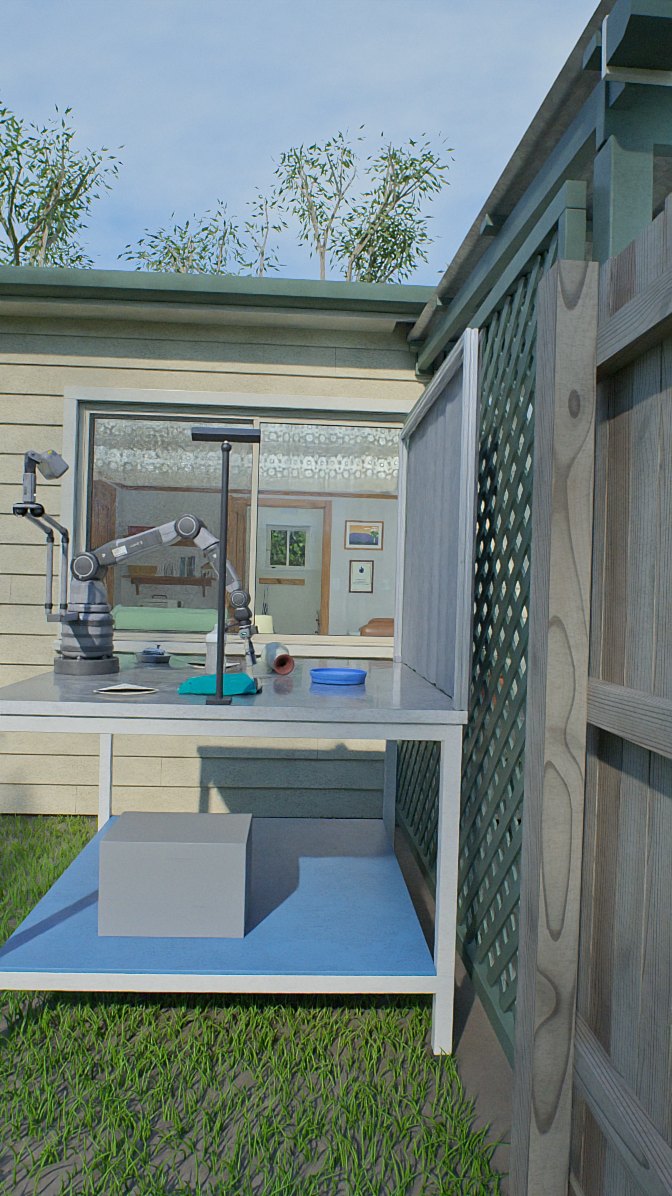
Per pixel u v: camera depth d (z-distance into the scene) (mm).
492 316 2192
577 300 1341
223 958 1903
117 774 3761
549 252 1702
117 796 3767
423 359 3626
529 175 2070
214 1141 1566
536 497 1427
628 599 1301
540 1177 1348
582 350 1342
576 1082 1334
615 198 1467
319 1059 1876
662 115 1495
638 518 1271
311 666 2816
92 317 3721
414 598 2841
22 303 3524
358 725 1854
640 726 1140
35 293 3475
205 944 1975
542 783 1348
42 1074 1713
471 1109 1676
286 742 3813
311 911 2200
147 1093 1727
